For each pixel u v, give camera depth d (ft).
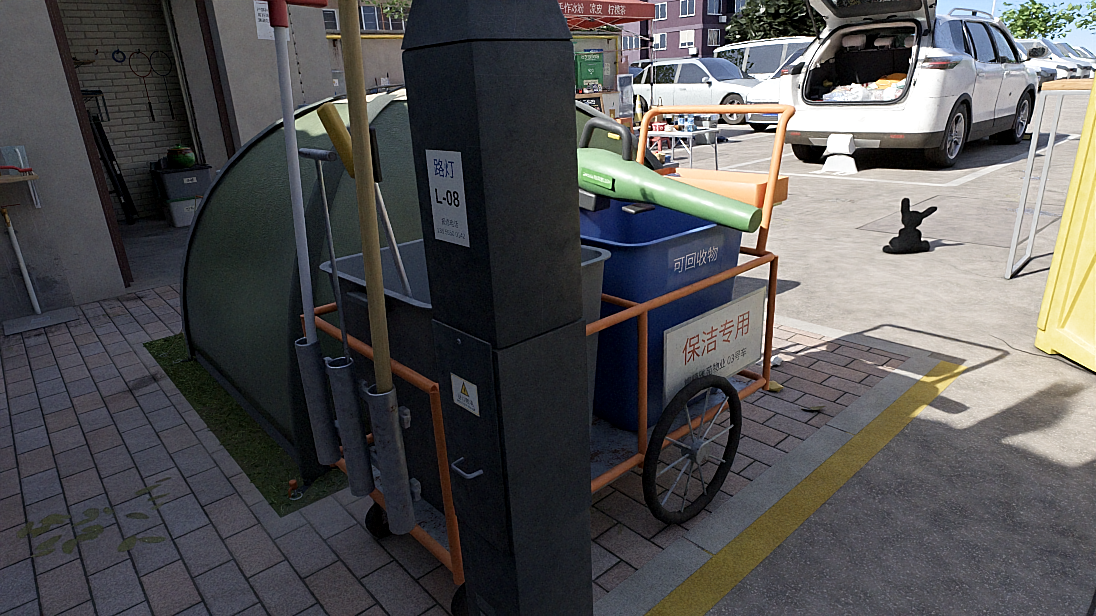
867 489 5.742
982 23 24.156
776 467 6.129
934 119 20.942
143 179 21.792
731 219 5.036
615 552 5.161
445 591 4.857
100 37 20.134
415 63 2.413
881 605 4.495
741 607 4.554
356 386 4.208
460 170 2.373
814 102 23.552
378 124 7.145
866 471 5.998
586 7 31.704
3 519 5.990
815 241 14.046
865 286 11.016
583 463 3.029
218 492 6.242
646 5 34.421
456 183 2.415
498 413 2.631
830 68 24.967
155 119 21.628
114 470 6.714
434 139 2.452
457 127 2.318
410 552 5.290
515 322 2.542
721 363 5.462
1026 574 4.679
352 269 4.880
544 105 2.396
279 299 6.732
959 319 9.386
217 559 5.324
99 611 4.829
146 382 8.819
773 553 5.048
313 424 4.708
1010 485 5.672
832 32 23.771
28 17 11.083
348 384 4.141
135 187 21.689
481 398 2.672
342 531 5.589
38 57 11.295
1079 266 7.583
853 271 11.855
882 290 10.774
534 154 2.417
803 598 4.598
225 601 4.869
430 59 2.333
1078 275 7.606
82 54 19.927
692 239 5.126
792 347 8.769
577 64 49.045
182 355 9.697
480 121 2.229
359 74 3.164
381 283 3.537
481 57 2.169
